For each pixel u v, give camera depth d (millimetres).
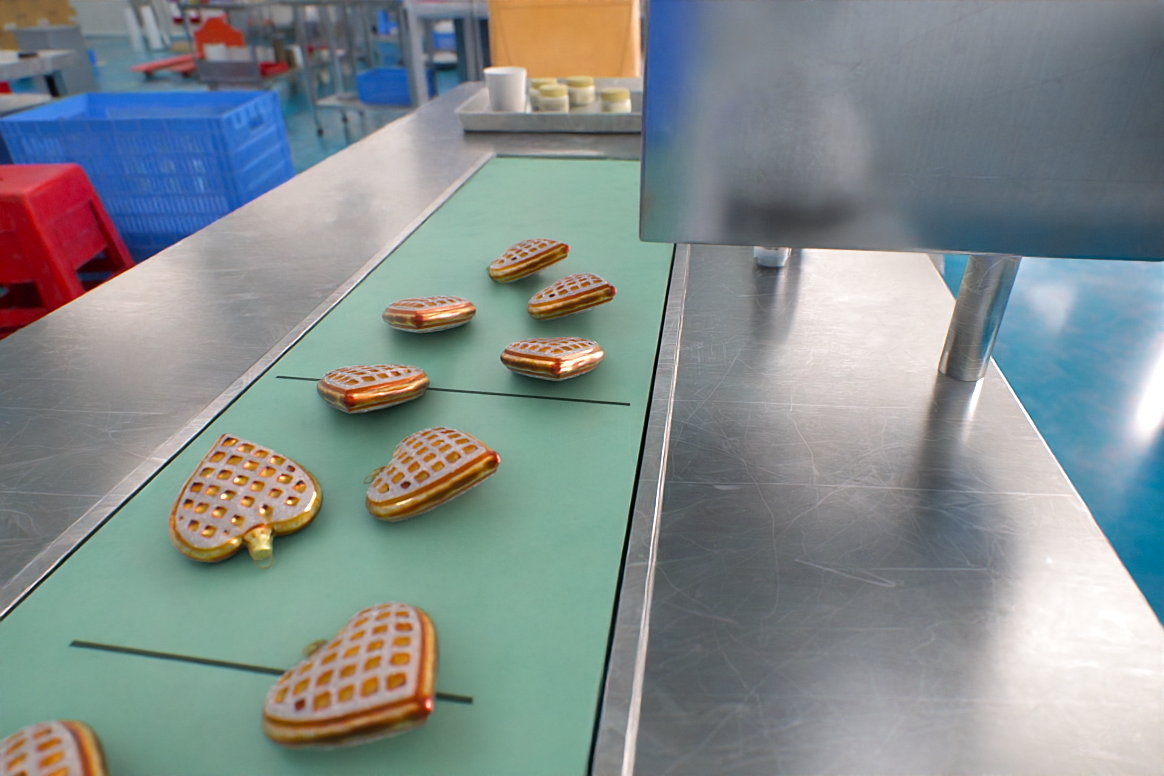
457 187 1000
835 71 397
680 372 564
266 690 331
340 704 287
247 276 747
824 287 694
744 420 507
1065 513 420
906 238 436
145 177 2093
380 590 381
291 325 649
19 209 1692
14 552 411
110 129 2026
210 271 761
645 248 791
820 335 611
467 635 355
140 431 511
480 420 514
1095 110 385
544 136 1253
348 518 429
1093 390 1955
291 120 5198
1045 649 341
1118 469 1671
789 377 554
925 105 398
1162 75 373
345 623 363
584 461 471
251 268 766
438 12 3629
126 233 2175
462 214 904
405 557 401
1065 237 420
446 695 326
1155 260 419
